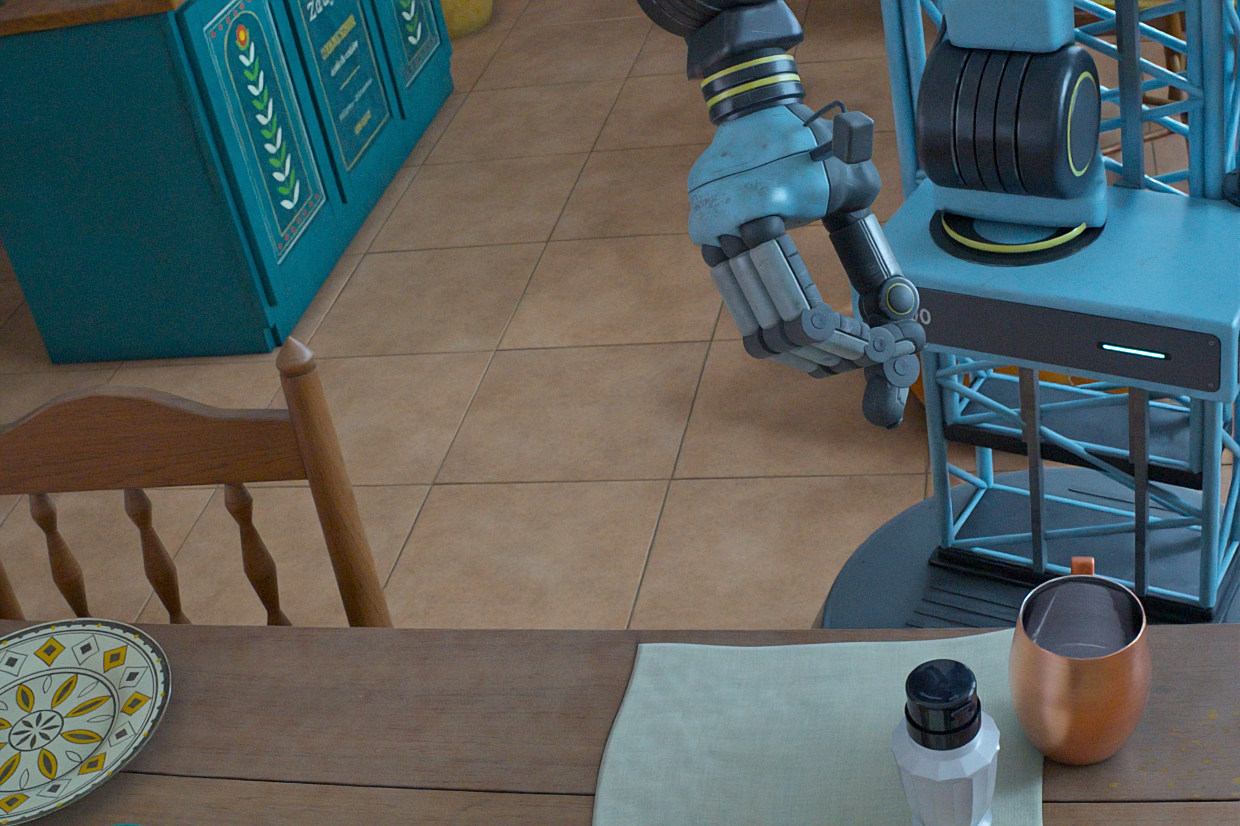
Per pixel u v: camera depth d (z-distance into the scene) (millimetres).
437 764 1194
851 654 1210
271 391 3143
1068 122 1381
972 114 1402
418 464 2851
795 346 999
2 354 3486
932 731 986
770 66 993
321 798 1185
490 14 4590
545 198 3605
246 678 1310
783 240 969
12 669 1345
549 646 1279
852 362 1012
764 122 987
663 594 2457
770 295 984
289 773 1212
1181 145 3307
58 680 1335
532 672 1258
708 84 1006
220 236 3123
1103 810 1046
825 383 2832
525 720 1216
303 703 1274
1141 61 1458
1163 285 1380
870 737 1139
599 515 2642
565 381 2984
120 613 2652
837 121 932
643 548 2554
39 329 3351
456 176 3781
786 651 1225
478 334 3177
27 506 2967
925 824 1035
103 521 2882
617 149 3746
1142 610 1042
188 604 2639
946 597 1890
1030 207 1483
